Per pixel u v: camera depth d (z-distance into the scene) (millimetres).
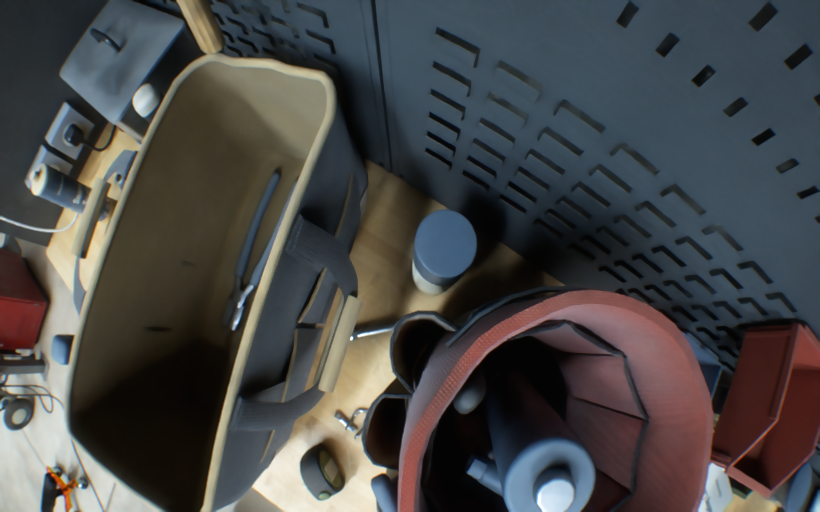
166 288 419
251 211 563
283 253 293
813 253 146
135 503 1302
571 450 167
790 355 191
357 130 495
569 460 167
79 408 273
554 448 169
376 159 557
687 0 110
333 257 343
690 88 147
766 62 100
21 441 1315
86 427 276
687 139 176
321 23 293
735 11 95
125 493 1309
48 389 1392
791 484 369
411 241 559
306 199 306
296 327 394
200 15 253
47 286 1501
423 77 301
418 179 530
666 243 278
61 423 1359
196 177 418
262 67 322
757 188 157
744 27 97
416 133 405
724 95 133
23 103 383
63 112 469
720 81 129
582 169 278
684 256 273
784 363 195
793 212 143
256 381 304
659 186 229
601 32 160
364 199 510
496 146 332
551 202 358
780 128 116
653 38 140
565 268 484
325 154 317
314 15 286
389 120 413
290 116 438
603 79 187
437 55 264
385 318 539
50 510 1053
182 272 450
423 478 248
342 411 515
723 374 408
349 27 288
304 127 456
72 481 1214
